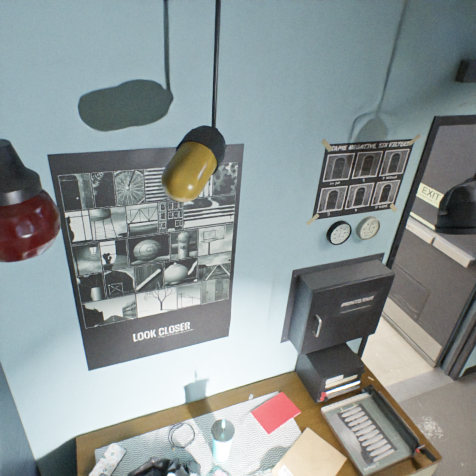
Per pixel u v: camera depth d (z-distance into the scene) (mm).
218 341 1778
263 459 1694
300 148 1419
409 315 3322
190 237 1428
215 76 961
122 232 1312
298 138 1394
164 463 1626
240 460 1683
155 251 1400
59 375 1522
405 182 1722
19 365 1426
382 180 1658
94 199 1217
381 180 1656
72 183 1166
